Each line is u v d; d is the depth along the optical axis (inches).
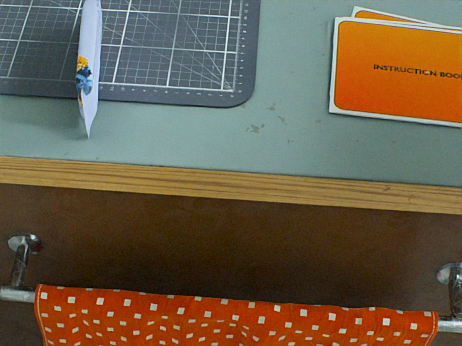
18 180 30.98
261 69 32.76
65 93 31.67
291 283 36.32
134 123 30.99
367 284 36.01
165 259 35.54
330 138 30.77
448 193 29.87
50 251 35.71
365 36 33.82
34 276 37.38
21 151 30.11
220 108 31.51
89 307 33.45
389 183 29.69
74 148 30.24
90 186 30.96
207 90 31.90
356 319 33.03
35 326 41.00
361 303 37.23
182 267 35.93
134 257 35.59
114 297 33.42
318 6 35.01
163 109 31.43
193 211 32.82
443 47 33.58
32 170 30.47
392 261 34.55
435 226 32.53
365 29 34.07
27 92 31.67
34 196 32.79
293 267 35.36
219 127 30.96
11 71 32.31
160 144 30.43
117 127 30.86
